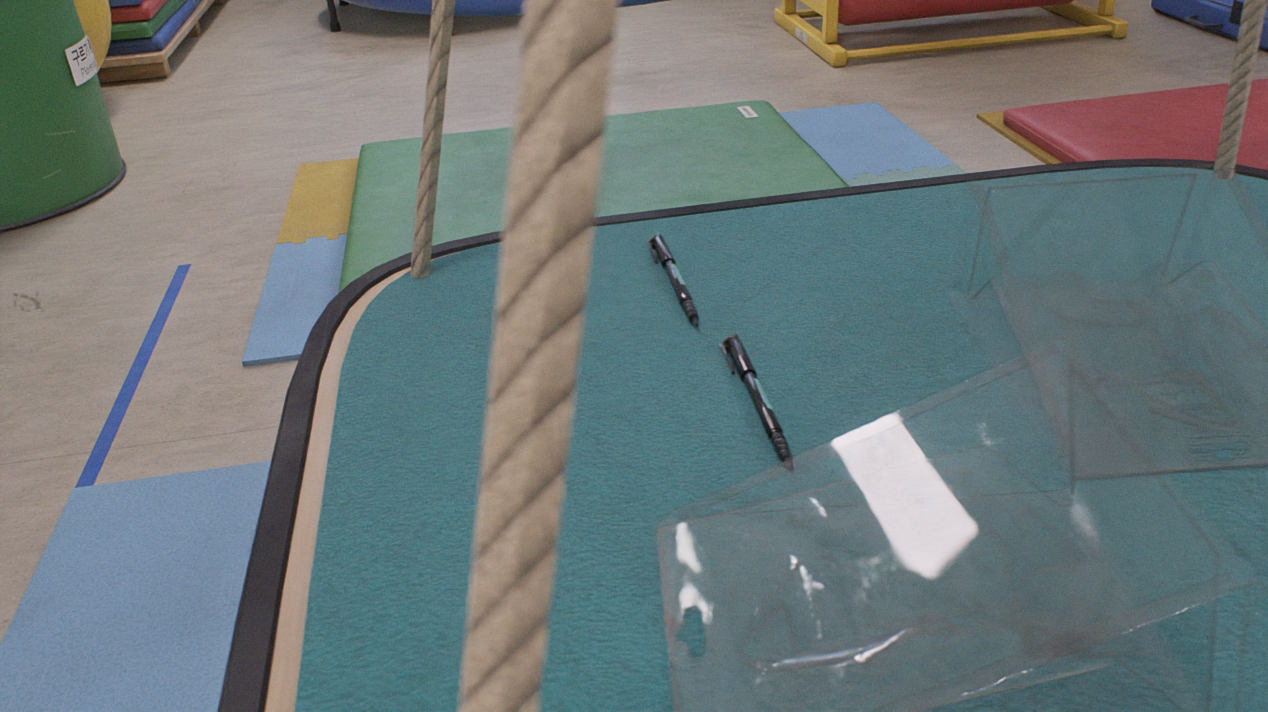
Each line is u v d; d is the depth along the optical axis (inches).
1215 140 87.65
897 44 127.34
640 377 24.36
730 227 31.38
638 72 122.89
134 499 56.21
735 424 22.52
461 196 86.14
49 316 76.40
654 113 101.74
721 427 22.45
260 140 108.69
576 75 5.63
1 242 88.88
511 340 6.05
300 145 106.62
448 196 86.29
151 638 47.23
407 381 24.76
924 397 23.02
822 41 123.06
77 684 45.10
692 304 26.63
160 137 111.35
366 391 24.48
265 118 115.17
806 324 26.09
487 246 31.13
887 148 95.76
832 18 120.42
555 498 6.39
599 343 25.82
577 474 21.29
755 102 103.32
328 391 25.18
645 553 19.14
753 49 128.88
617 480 21.05
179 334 72.94
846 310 26.59
